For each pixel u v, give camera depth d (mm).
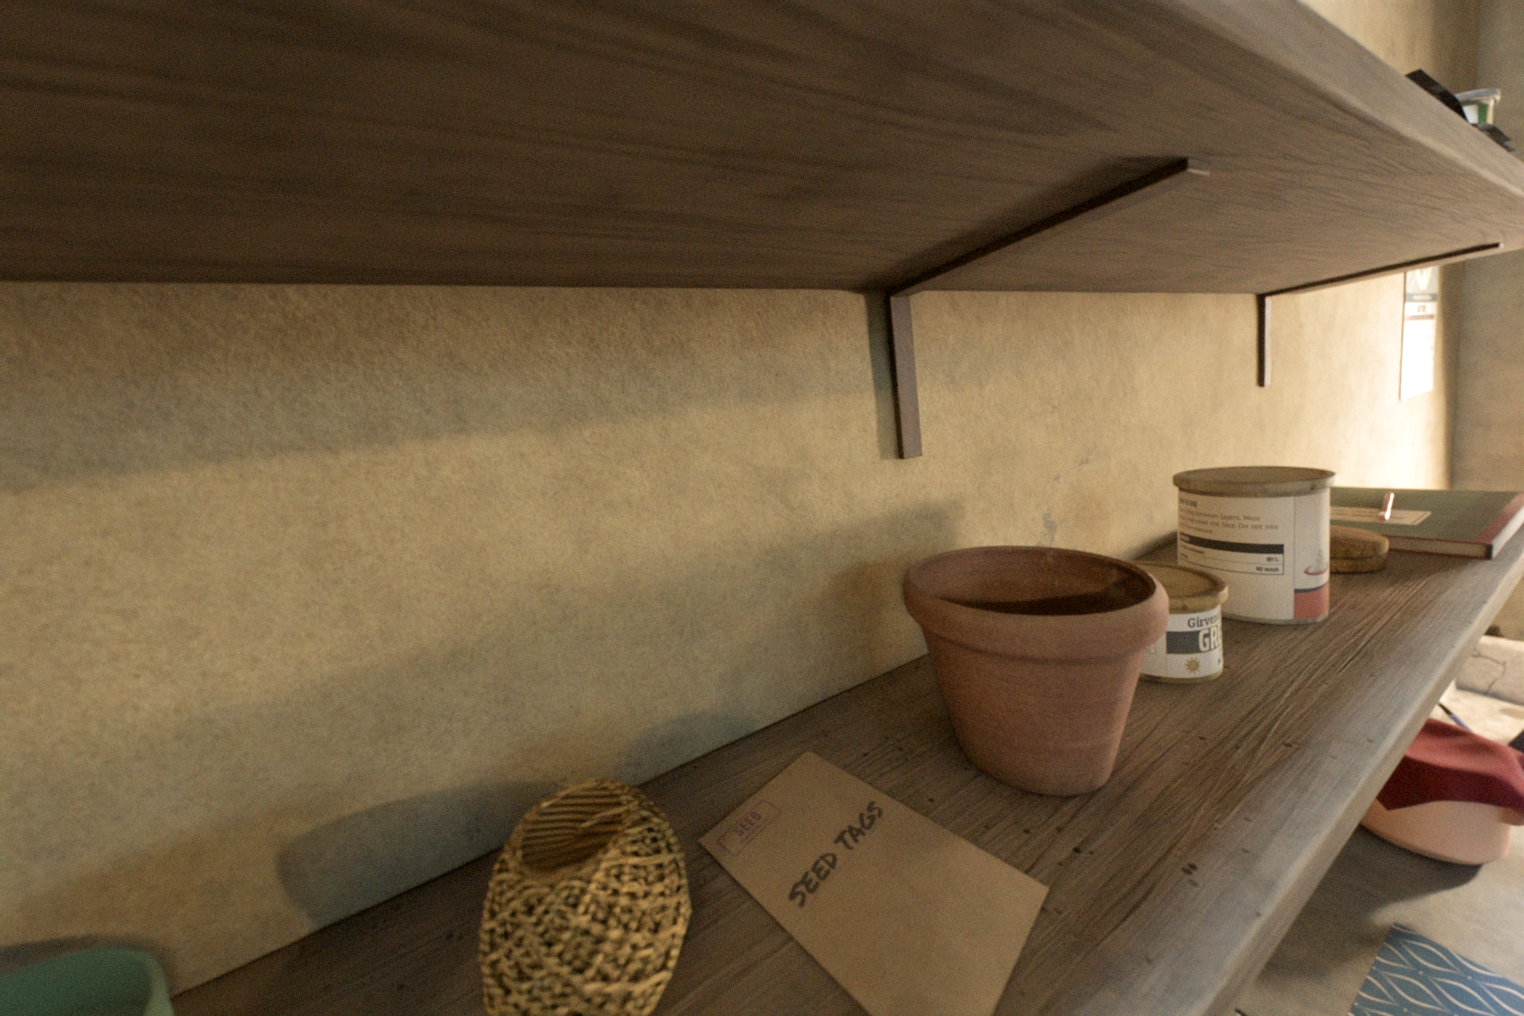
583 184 179
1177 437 650
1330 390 913
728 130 159
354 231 191
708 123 154
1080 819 257
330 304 242
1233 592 433
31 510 202
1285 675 351
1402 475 1179
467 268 242
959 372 451
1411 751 678
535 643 295
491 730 286
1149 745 302
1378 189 311
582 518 303
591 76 128
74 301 204
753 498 358
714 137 162
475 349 272
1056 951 199
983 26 129
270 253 200
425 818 273
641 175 179
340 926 253
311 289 238
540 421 289
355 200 170
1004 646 245
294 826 247
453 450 270
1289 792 257
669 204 204
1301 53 167
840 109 156
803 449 376
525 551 289
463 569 275
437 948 235
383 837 265
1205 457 691
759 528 362
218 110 123
